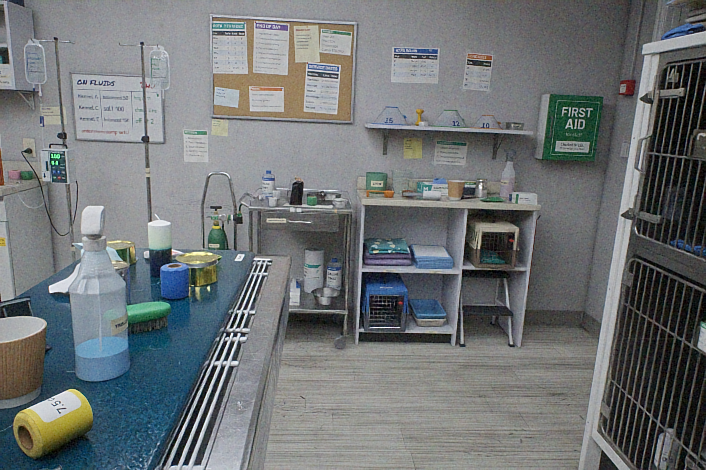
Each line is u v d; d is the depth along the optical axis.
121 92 3.176
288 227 2.937
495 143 3.387
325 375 2.835
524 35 3.251
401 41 3.215
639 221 1.789
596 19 3.255
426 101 3.306
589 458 2.069
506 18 3.221
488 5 3.198
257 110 3.243
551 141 3.271
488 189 3.436
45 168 2.879
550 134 3.222
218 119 3.254
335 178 3.382
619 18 3.262
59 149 2.866
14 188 2.917
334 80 3.231
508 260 3.141
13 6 2.863
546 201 3.503
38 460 0.663
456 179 3.432
